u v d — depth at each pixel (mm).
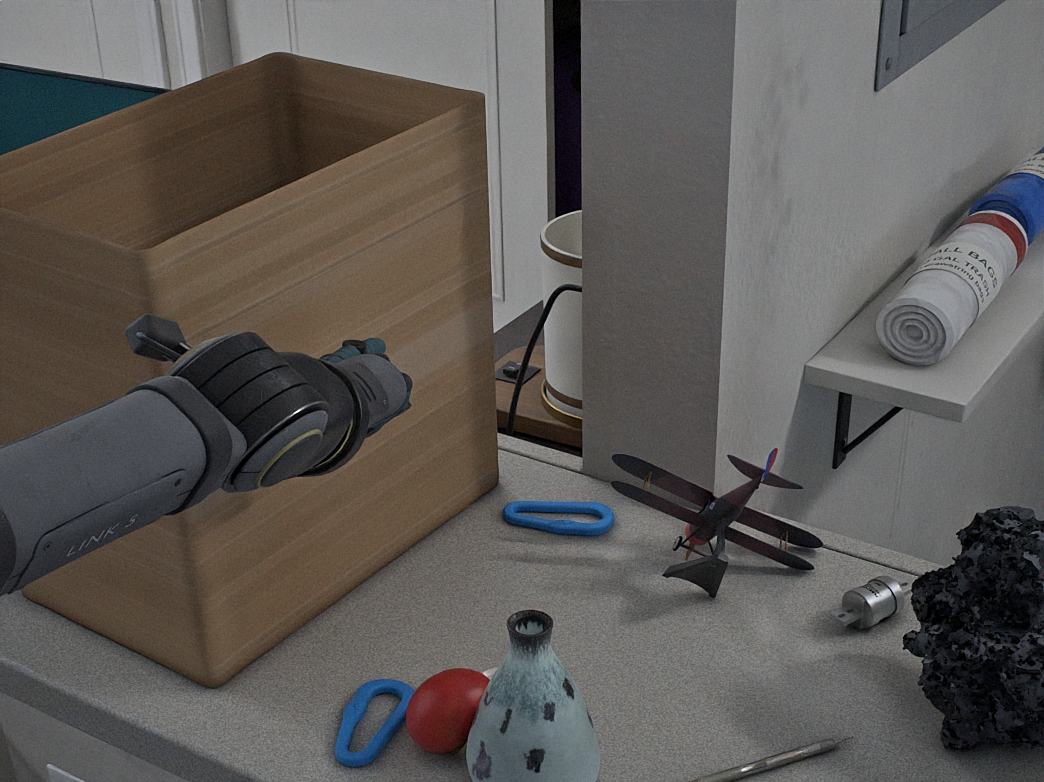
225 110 1170
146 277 898
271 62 1194
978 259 1336
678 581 1152
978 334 1342
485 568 1171
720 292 1130
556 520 1209
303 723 1029
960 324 1279
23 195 1047
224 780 1007
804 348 1294
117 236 1124
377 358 930
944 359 1306
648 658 1078
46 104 1274
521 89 2978
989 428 1890
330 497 1096
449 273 1127
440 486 1200
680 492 1168
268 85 1200
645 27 1062
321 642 1100
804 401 1329
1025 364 1954
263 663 1082
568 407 1515
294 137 1227
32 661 1087
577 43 3465
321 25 3157
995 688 956
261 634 1080
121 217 1122
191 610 1025
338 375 849
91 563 1073
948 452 1763
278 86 1206
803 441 1355
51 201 1067
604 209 1149
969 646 956
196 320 939
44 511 637
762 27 1061
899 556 1172
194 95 1141
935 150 1435
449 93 1118
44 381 1005
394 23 3060
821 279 1283
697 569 1109
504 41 2947
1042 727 953
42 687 1076
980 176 1574
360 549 1143
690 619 1113
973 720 970
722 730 1015
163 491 695
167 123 1129
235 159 1194
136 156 1115
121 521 685
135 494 678
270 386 749
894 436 1573
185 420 707
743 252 1138
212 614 1030
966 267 1319
